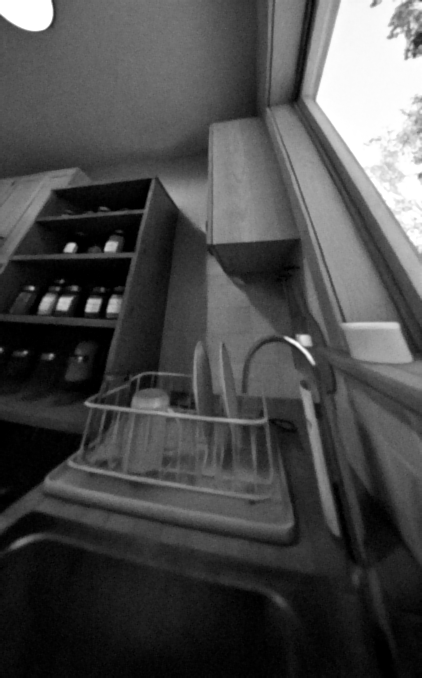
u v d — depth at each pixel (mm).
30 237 987
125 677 171
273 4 597
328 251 449
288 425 510
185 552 219
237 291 963
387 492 257
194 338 868
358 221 465
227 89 1230
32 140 1578
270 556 218
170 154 1719
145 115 1391
